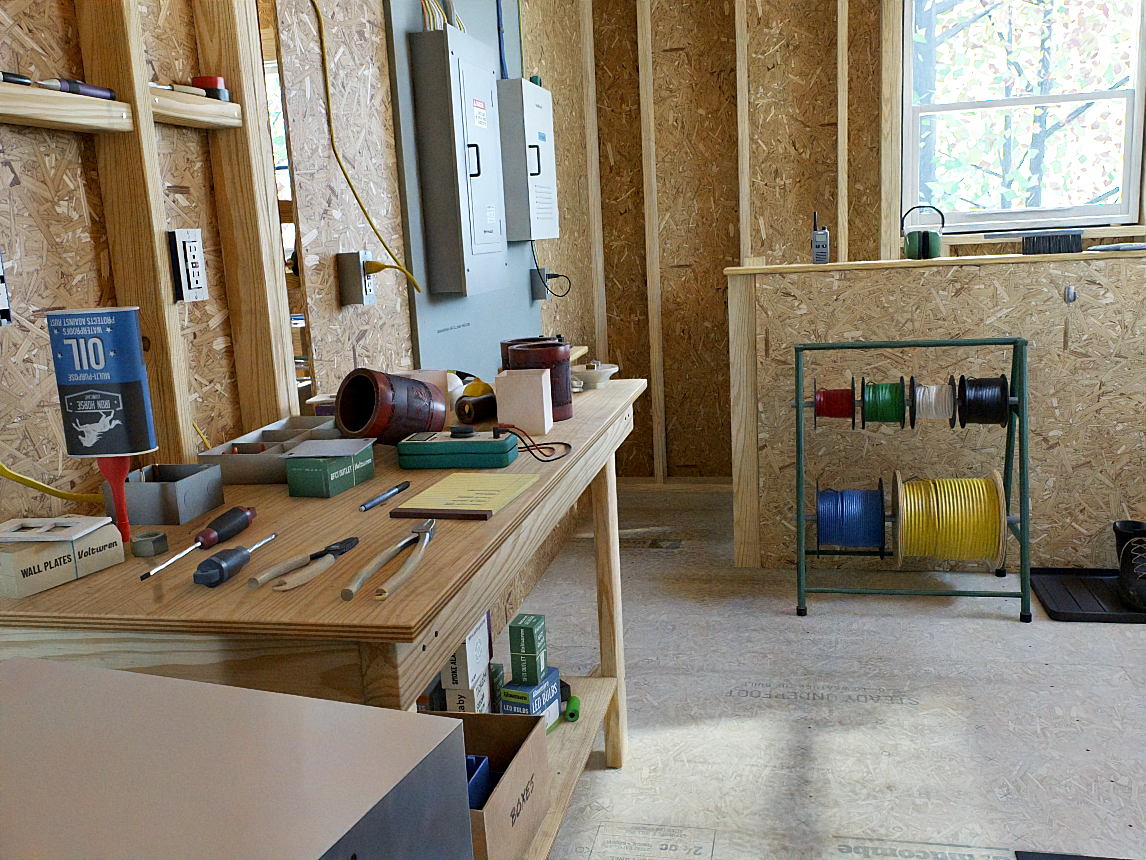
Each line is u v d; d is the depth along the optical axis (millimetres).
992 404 3041
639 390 2177
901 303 3313
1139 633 2893
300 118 1914
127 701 750
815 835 2028
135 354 1161
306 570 1025
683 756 2355
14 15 1342
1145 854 1918
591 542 3996
